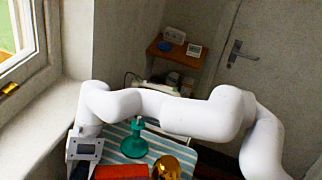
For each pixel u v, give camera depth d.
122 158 0.975
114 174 0.827
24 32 0.796
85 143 0.756
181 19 1.542
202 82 1.696
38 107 0.820
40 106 0.825
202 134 0.581
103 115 0.666
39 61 0.837
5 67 0.728
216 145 1.959
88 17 0.797
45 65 0.873
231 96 0.604
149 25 1.376
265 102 1.645
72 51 0.888
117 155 0.981
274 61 1.493
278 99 1.606
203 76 1.671
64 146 0.899
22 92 0.781
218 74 1.649
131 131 1.078
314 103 1.545
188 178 0.955
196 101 0.609
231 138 0.570
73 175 0.890
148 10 1.276
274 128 0.617
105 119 0.671
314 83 1.484
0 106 0.715
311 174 1.677
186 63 1.422
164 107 0.616
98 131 0.746
